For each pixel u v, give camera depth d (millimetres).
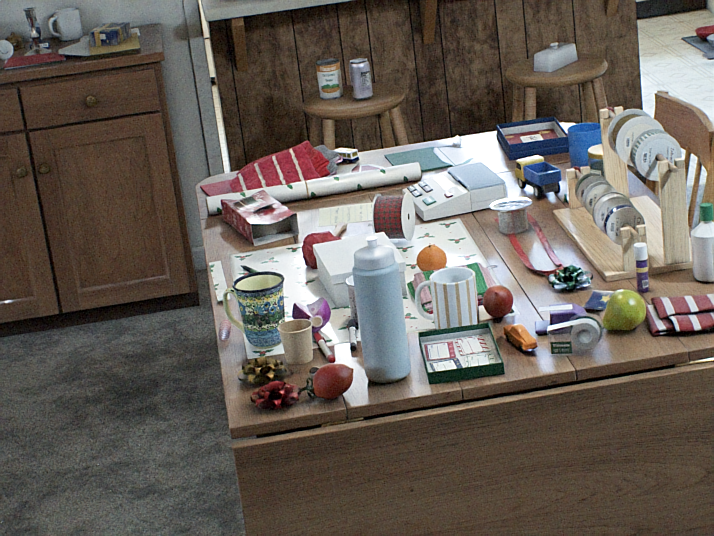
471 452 2838
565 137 4026
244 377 2982
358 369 2955
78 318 5542
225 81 5756
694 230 3133
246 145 5834
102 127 5267
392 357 2859
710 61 7824
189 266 5462
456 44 5827
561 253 3384
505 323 3073
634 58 5930
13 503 4377
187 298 5573
